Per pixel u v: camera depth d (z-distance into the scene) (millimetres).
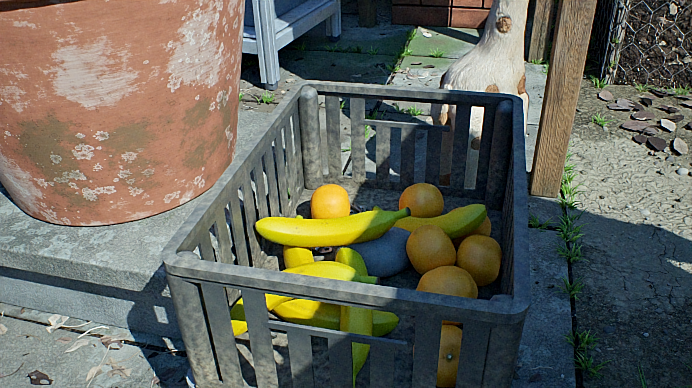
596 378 772
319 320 603
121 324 865
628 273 951
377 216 658
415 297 431
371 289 440
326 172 1246
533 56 1748
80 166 728
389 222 656
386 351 470
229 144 893
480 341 439
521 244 480
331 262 582
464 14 2035
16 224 820
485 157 789
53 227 811
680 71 1547
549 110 1041
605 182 1194
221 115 829
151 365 814
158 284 728
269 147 699
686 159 1258
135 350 838
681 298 897
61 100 661
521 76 1034
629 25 1517
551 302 895
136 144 734
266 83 1614
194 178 834
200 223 527
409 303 430
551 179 1114
